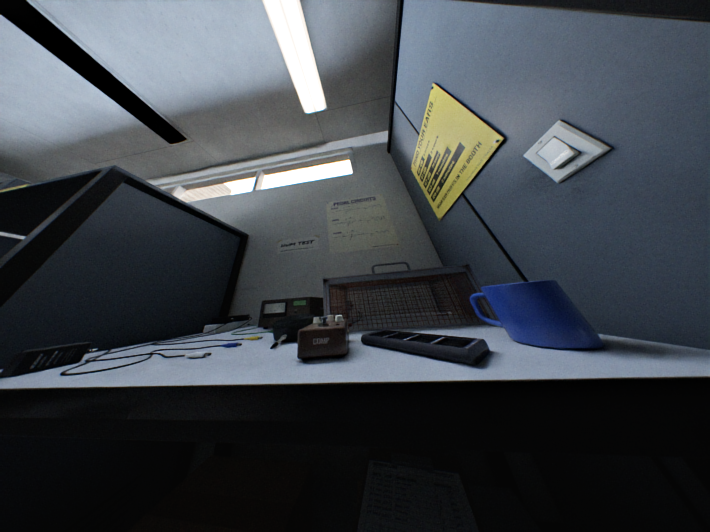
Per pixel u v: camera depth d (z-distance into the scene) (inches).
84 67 38.35
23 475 12.93
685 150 6.72
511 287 8.15
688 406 3.94
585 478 13.20
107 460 16.67
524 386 4.56
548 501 16.99
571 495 14.68
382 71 44.51
